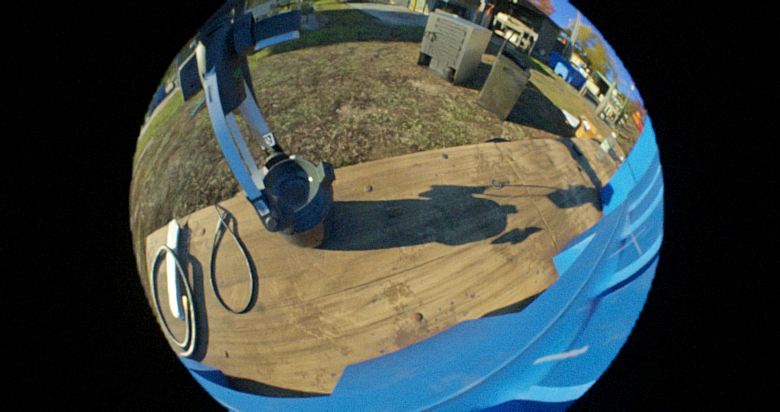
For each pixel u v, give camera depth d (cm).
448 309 29.8
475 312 30.0
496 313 30.1
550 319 10.5
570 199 47.5
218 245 27.6
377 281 30.5
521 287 32.9
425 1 423.5
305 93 138.2
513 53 362.4
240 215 31.2
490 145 50.1
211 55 7.3
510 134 151.9
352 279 30.1
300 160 24.5
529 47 409.4
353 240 33.1
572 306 8.6
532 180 47.1
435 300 30.3
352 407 8.4
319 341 24.5
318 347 24.0
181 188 82.4
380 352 25.2
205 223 28.6
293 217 20.4
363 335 26.2
